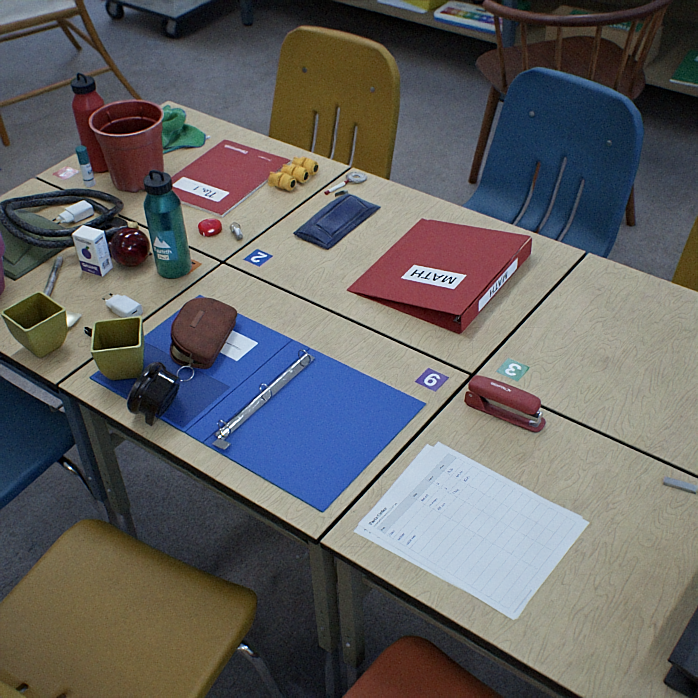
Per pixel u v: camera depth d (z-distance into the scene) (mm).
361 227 2093
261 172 2261
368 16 4582
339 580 1569
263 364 1780
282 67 2699
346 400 1701
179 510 2431
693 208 3316
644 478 1550
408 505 1526
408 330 1838
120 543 1805
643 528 1478
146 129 2121
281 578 2270
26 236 2016
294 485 1563
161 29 4563
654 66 3579
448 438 1630
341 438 1635
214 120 2466
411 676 1581
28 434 2024
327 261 2008
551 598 1393
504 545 1463
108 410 1710
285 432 1650
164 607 1705
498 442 1619
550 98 2402
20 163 3709
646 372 1729
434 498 1535
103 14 4718
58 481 2517
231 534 2370
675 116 3780
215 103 4004
